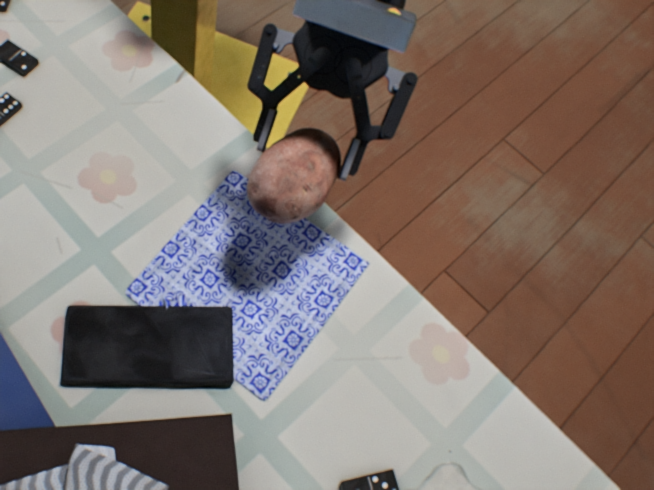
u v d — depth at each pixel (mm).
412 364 647
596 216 1624
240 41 1767
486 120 1725
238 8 1833
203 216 700
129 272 670
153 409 614
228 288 668
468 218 1597
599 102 1779
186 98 764
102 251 678
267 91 608
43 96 753
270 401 624
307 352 646
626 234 1607
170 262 676
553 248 1578
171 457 569
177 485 562
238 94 1692
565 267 1558
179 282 666
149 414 612
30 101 749
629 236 1606
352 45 587
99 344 626
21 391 597
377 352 650
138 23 1772
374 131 603
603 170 1684
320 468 601
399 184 1625
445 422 625
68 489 538
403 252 1547
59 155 722
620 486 1349
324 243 696
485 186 1639
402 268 1530
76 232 685
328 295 671
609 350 1476
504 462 613
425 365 648
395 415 625
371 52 586
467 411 631
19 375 603
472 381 644
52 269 666
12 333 636
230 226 697
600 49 1863
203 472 568
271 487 592
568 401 1421
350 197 1601
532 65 1818
